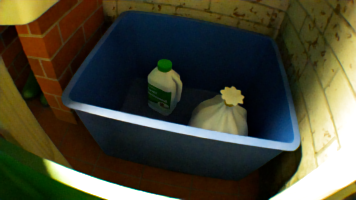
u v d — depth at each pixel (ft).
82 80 1.543
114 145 1.789
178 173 2.034
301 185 0.819
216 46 2.298
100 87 1.879
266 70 2.076
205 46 2.326
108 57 1.950
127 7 2.382
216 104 1.748
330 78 1.115
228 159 1.563
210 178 2.016
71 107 1.302
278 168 1.647
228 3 2.120
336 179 0.575
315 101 1.280
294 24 1.770
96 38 2.345
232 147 1.386
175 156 1.695
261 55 2.240
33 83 2.438
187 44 2.352
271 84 1.882
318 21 1.300
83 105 1.321
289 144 1.234
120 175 1.963
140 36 2.383
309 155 1.212
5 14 1.110
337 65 1.040
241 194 1.905
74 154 2.046
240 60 2.358
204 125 1.740
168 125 1.280
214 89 2.731
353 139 0.538
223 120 1.679
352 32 0.868
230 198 1.876
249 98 2.438
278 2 1.950
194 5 2.226
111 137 1.655
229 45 2.256
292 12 1.821
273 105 1.743
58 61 1.679
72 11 1.690
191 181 1.985
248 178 2.025
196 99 2.664
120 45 2.192
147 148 1.673
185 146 1.500
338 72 1.024
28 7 1.109
